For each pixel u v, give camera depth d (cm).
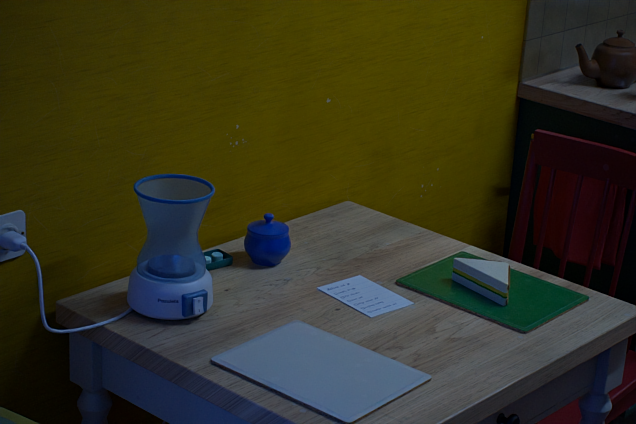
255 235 265.7
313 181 295.8
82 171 247.2
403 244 282.5
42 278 247.3
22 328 247.2
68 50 237.2
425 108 318.2
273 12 272.0
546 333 248.2
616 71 338.5
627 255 336.5
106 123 248.2
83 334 245.1
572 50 356.8
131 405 273.6
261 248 265.5
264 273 265.2
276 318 247.5
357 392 222.8
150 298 242.1
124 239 259.5
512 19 334.2
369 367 230.9
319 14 282.2
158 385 241.0
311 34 282.1
